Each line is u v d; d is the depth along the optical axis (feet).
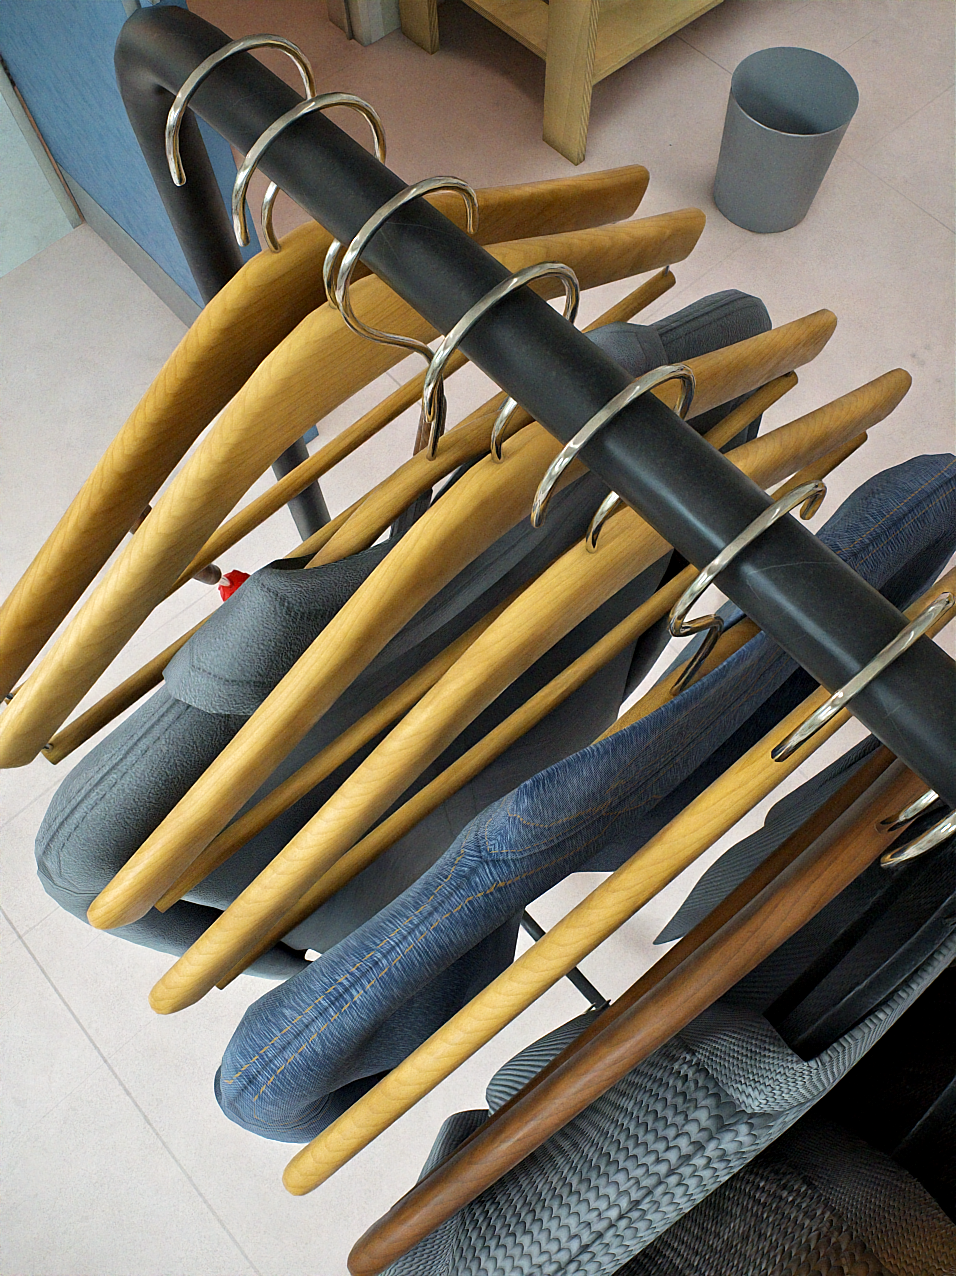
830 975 1.468
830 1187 1.092
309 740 1.634
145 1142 5.136
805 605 0.723
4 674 1.356
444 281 0.837
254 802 1.644
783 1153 1.291
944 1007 1.621
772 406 6.725
